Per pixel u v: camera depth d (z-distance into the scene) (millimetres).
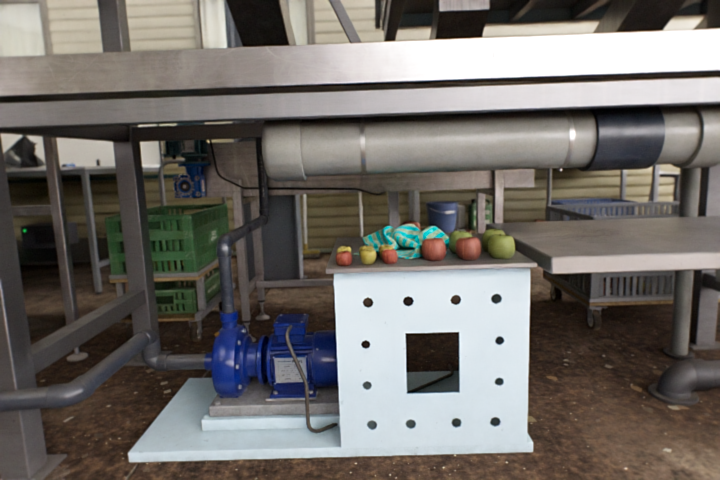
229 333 1588
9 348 1306
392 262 1343
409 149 1307
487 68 1185
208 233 2497
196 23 4387
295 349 1573
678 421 1554
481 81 1269
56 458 1455
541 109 1233
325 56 1184
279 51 1183
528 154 1315
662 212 2825
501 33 4382
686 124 1292
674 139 1295
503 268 1331
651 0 1958
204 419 1537
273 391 1579
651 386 1766
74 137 1668
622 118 1287
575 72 1184
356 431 1408
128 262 2103
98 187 4629
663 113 1306
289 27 2162
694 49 1174
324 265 4099
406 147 1305
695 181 1917
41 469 1403
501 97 1209
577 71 1184
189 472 1379
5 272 1298
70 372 2094
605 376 1884
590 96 1207
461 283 1338
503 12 2740
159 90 1283
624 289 2448
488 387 1384
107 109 1223
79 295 3387
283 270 3561
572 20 2705
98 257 3524
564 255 1272
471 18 2057
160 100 1218
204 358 1630
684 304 1995
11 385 1322
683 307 1997
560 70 1184
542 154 1315
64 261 2166
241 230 1764
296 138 1295
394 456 1421
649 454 1389
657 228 1665
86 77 1197
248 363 1593
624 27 2097
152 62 1190
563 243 1444
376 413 1399
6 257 1303
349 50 1181
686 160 1345
